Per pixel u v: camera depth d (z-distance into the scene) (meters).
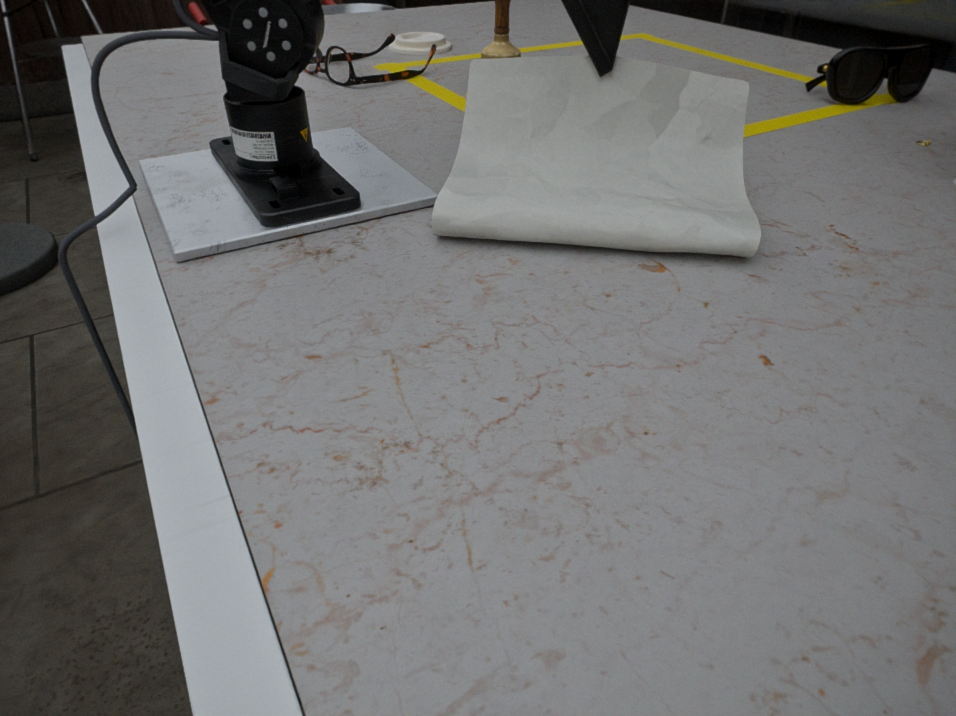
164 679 0.912
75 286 0.467
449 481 0.271
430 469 0.276
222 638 0.218
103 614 0.993
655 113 0.474
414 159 0.583
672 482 0.271
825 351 0.346
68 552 1.085
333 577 0.234
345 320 0.370
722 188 0.457
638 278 0.409
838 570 0.236
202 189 0.503
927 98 0.749
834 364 0.337
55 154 2.657
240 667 0.210
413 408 0.308
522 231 0.428
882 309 0.380
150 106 0.719
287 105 0.471
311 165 0.505
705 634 0.216
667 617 0.221
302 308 0.380
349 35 1.049
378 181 0.517
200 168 0.540
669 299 0.389
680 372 0.331
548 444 0.289
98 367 1.495
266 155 0.484
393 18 1.178
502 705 0.197
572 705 0.197
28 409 1.379
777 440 0.291
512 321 0.369
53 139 2.811
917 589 0.230
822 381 0.325
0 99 2.960
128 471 1.235
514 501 0.262
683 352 0.345
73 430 1.324
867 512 0.258
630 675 0.205
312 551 0.243
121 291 0.401
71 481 1.212
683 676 0.205
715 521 0.254
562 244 0.447
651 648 0.212
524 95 0.487
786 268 0.420
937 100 0.742
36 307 1.707
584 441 0.290
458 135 0.638
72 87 0.796
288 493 0.266
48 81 3.024
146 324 0.372
